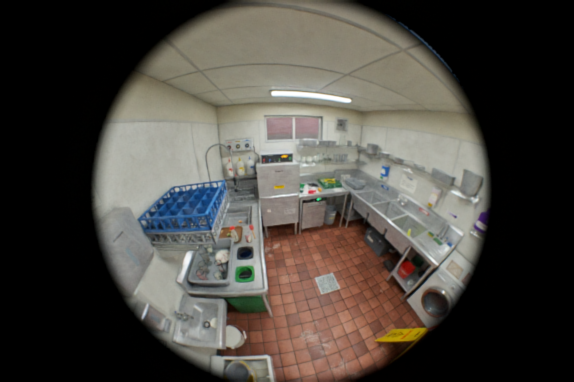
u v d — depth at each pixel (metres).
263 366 0.728
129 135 0.438
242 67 0.794
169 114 0.825
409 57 0.414
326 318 1.284
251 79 1.082
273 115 2.516
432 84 0.579
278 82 1.237
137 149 0.520
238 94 1.556
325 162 2.778
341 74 0.933
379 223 1.940
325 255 2.294
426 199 1.537
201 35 0.330
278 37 0.466
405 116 1.678
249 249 1.380
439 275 0.851
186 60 0.494
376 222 2.011
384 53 0.471
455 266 0.785
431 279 0.953
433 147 1.316
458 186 1.009
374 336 0.939
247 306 1.223
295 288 1.729
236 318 1.249
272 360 0.802
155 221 0.576
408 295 1.299
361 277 1.794
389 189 2.287
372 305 1.334
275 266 2.099
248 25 0.345
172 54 0.381
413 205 1.757
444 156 1.168
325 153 2.954
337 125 2.724
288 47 0.571
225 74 0.863
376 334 0.954
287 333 1.125
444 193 1.226
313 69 0.894
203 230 0.630
